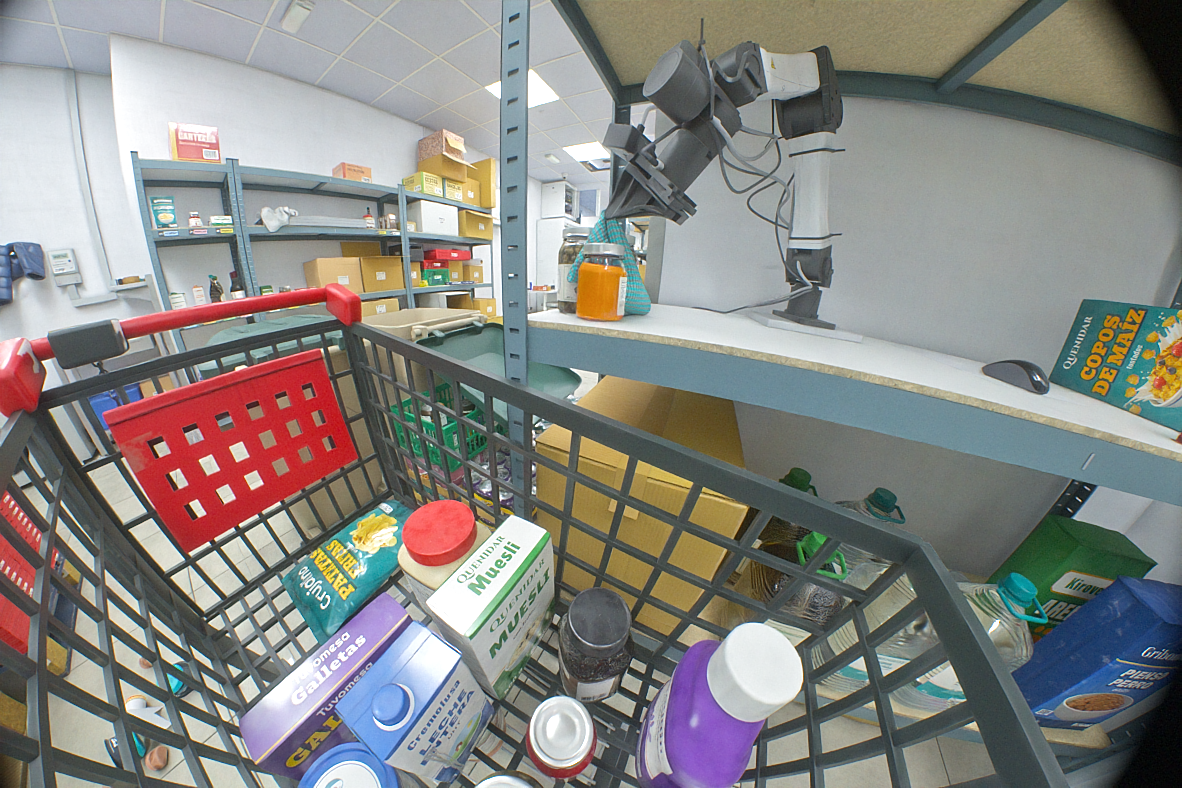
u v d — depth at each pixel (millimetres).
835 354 283
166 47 780
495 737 337
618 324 373
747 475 203
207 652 233
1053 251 242
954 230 357
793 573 195
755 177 541
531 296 5891
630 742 228
